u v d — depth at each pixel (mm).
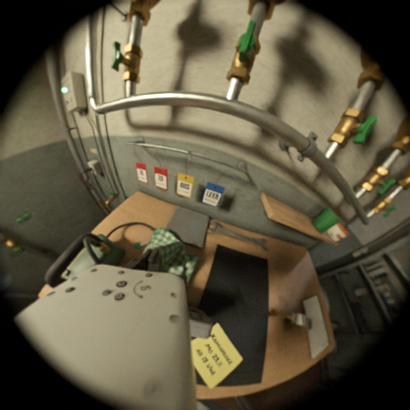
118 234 227
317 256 689
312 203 229
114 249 150
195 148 239
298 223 194
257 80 88
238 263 266
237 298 179
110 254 138
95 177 468
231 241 331
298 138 86
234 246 317
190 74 103
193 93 85
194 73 100
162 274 65
